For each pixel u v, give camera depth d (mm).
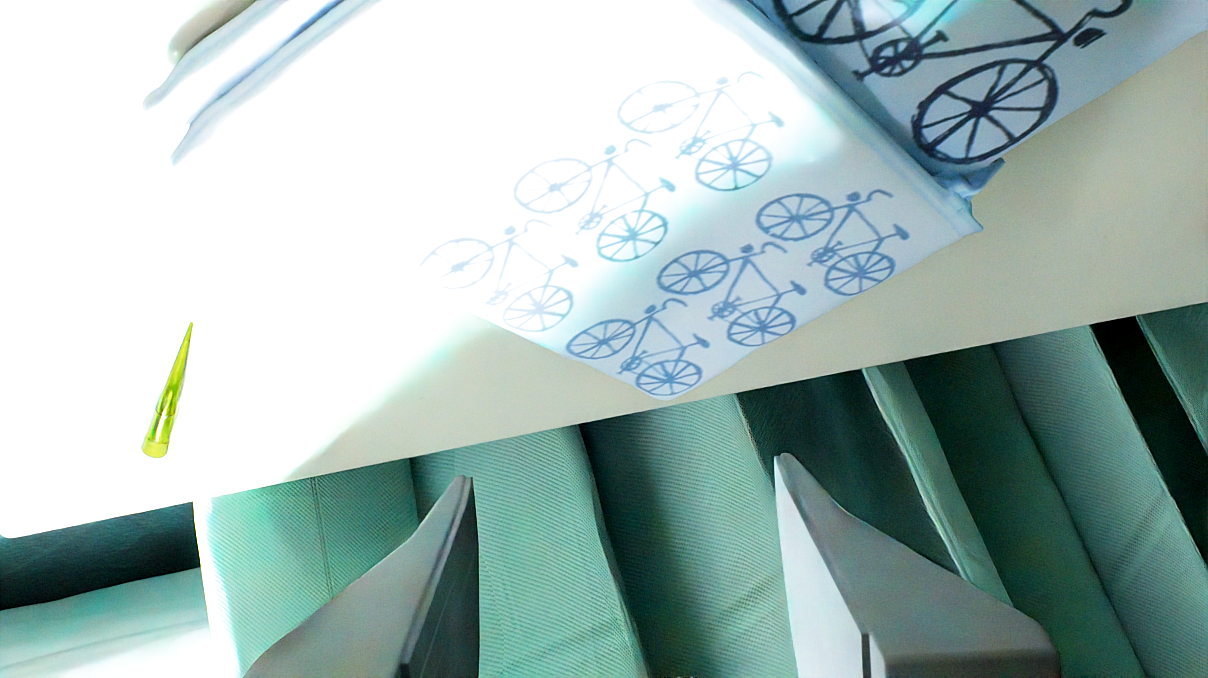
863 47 387
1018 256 495
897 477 606
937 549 582
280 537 497
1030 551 586
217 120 337
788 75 372
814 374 523
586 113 367
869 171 405
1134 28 403
